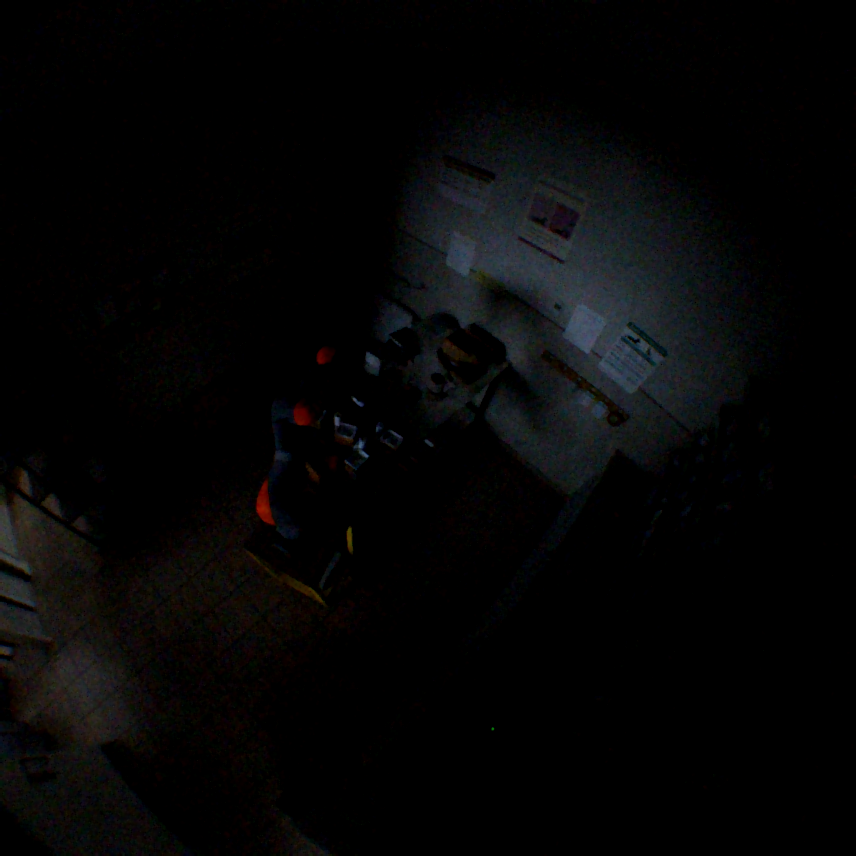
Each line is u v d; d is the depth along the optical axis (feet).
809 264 2.937
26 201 2.362
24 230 2.647
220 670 6.345
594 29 0.700
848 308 2.642
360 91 5.913
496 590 8.659
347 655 7.228
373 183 8.213
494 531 9.574
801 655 1.439
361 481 6.608
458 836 2.084
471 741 4.293
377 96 6.243
